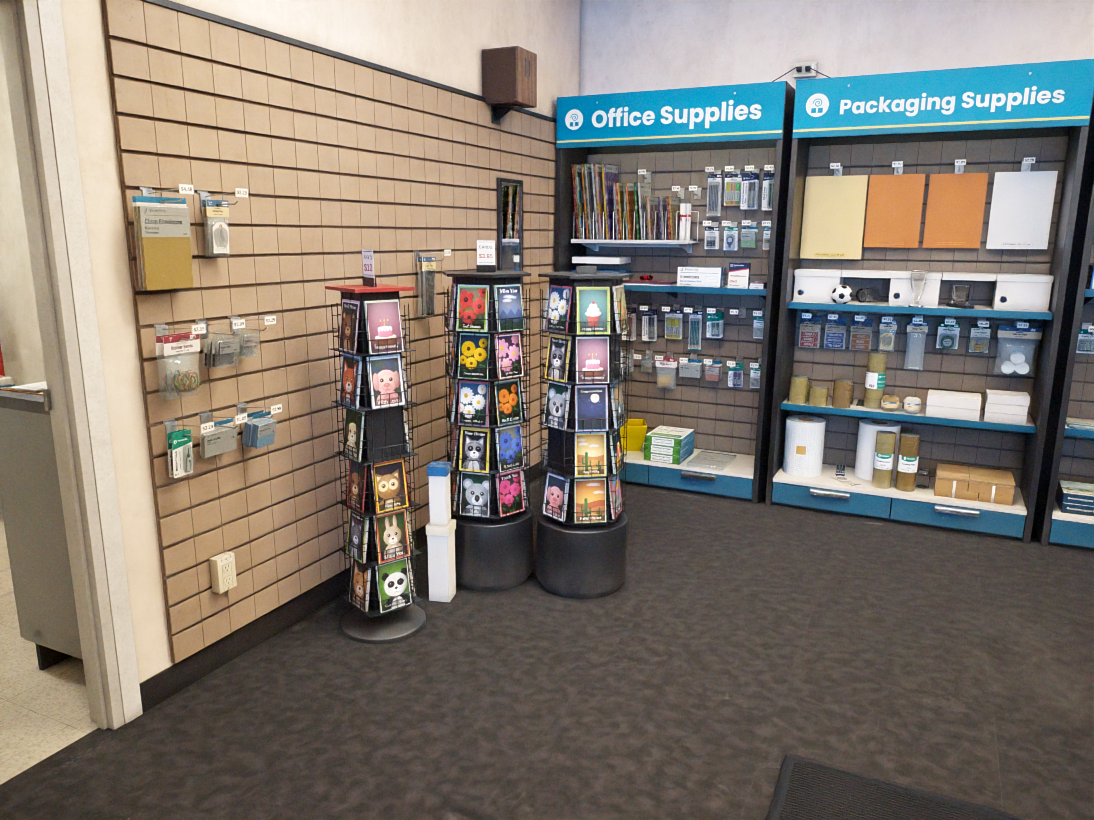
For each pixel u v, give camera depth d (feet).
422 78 11.203
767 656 9.339
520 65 12.501
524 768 7.351
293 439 9.641
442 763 7.413
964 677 8.922
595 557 10.613
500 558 10.853
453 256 12.403
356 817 6.720
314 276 9.686
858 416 13.888
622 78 15.677
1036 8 12.650
